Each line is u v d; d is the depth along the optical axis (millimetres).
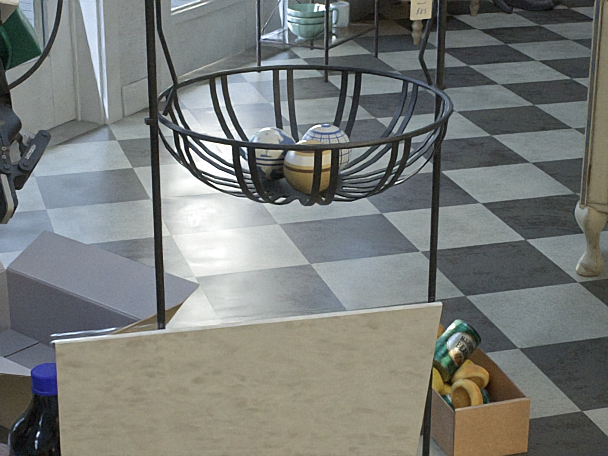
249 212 3896
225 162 2110
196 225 3798
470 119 4778
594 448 2653
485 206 3943
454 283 3415
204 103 4972
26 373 2555
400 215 3873
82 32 4633
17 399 2670
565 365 2989
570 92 5116
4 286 3106
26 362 2994
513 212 3896
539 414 2781
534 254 3597
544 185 4117
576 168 4270
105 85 4673
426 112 4861
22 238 3705
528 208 3928
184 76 5316
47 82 4577
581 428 2727
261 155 2022
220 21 5488
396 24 6218
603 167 3340
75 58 4667
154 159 1945
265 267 3513
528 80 5281
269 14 5747
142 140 4546
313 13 5245
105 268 2988
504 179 4169
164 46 1897
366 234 3733
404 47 5795
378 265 3525
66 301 2979
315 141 1987
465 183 4134
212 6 5398
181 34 5252
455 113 4849
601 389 2883
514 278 3445
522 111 4874
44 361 2999
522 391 2875
